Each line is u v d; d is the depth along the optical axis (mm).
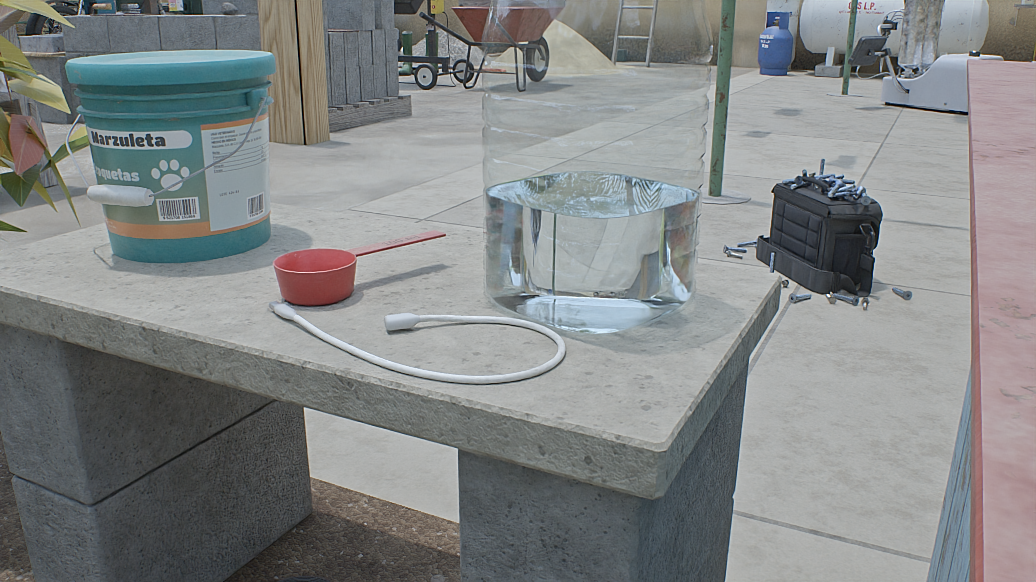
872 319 1947
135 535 928
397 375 613
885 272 2278
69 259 875
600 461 541
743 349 703
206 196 851
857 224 2108
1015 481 94
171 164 826
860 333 1866
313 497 1253
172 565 984
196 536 1013
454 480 1301
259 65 853
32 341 830
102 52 4645
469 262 868
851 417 1494
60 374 823
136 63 792
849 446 1397
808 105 5730
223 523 1052
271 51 4068
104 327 735
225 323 707
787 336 1849
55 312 762
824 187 2139
